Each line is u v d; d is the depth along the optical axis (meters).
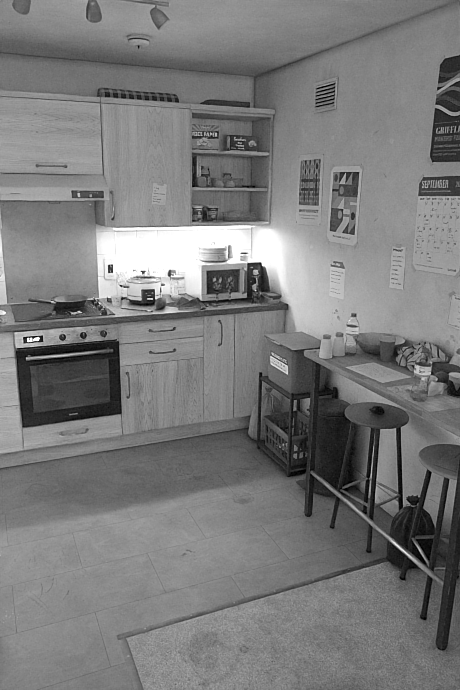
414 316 2.771
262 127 3.975
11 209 3.641
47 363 3.379
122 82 3.723
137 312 3.584
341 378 3.400
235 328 3.837
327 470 3.200
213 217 3.943
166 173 3.649
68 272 3.876
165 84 3.831
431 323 2.670
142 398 3.697
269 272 4.124
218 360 3.846
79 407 3.523
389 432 3.031
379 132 2.881
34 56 3.489
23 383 3.353
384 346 2.640
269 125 3.880
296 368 3.324
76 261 3.879
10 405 3.377
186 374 3.779
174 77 3.843
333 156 3.264
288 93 3.653
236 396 3.972
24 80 3.500
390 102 2.786
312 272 3.588
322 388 3.441
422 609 2.321
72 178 3.382
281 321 3.964
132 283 3.759
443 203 2.530
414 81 2.625
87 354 3.400
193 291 4.011
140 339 3.593
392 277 2.889
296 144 3.621
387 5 2.426
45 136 3.321
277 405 3.914
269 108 3.899
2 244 3.671
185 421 3.863
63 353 3.354
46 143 3.332
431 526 2.608
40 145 3.322
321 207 3.427
